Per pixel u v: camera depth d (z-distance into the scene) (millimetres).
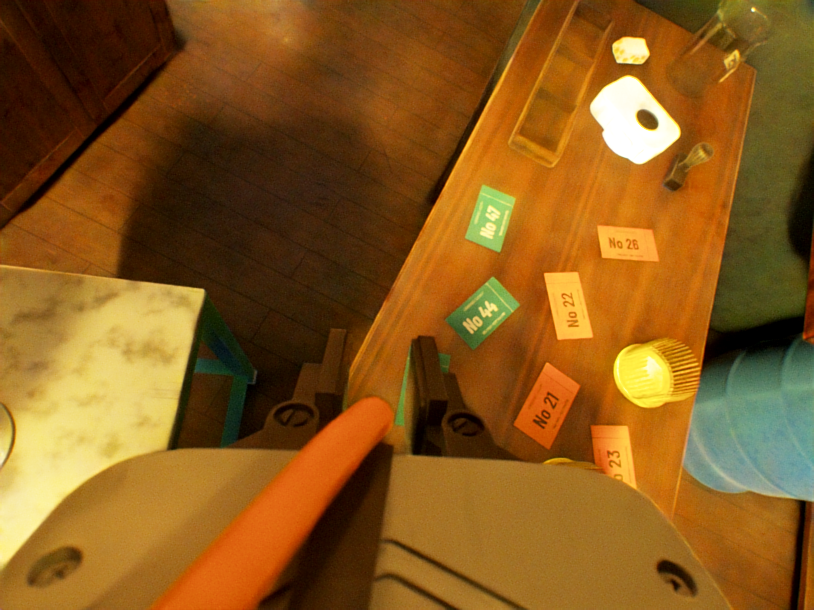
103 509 65
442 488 75
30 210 1381
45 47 1127
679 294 656
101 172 1466
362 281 1538
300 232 1547
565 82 740
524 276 610
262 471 74
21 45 1071
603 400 576
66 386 586
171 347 628
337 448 66
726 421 1355
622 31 820
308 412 116
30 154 1239
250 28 1777
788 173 1031
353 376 519
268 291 1458
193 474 72
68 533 61
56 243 1367
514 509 73
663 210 702
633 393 580
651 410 586
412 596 58
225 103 1645
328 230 1572
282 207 1562
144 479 70
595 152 710
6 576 56
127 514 65
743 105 826
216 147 1582
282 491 56
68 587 55
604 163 707
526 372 566
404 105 1818
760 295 1399
